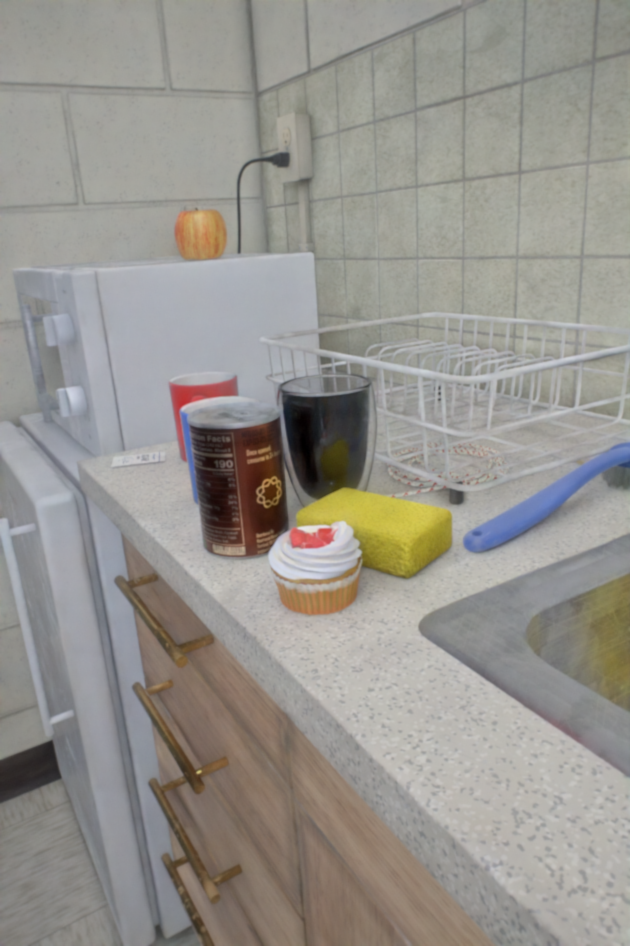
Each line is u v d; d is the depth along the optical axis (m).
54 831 1.473
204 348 0.995
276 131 1.434
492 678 0.399
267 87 1.428
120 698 1.048
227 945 0.900
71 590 0.951
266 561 0.565
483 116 0.968
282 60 1.360
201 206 1.471
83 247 1.372
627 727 0.355
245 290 1.005
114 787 1.063
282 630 0.465
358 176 1.235
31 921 1.280
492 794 0.322
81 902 1.310
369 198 1.222
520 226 0.954
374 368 1.318
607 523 0.595
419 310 1.171
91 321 0.908
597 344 0.891
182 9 1.357
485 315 1.045
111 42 1.308
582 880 0.278
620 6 0.773
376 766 0.350
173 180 1.429
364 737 0.363
